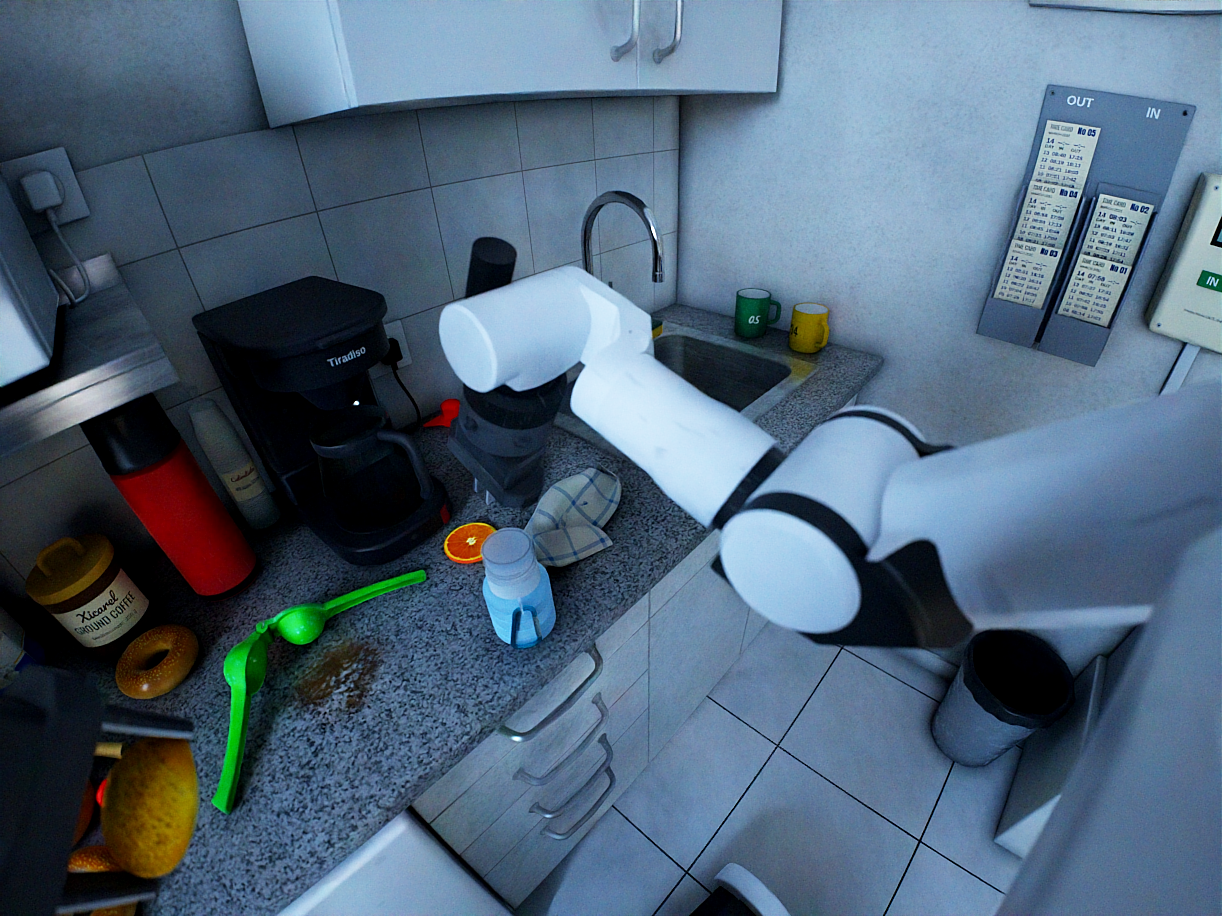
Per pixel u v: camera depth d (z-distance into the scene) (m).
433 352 0.956
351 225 0.753
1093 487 0.165
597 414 0.341
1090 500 0.165
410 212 0.813
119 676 0.504
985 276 0.917
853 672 1.479
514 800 0.717
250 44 0.548
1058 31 0.645
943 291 0.984
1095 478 0.165
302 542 0.724
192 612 0.621
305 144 0.657
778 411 0.956
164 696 0.521
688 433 0.309
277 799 0.437
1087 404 0.889
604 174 1.079
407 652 0.571
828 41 0.887
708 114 1.127
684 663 1.039
